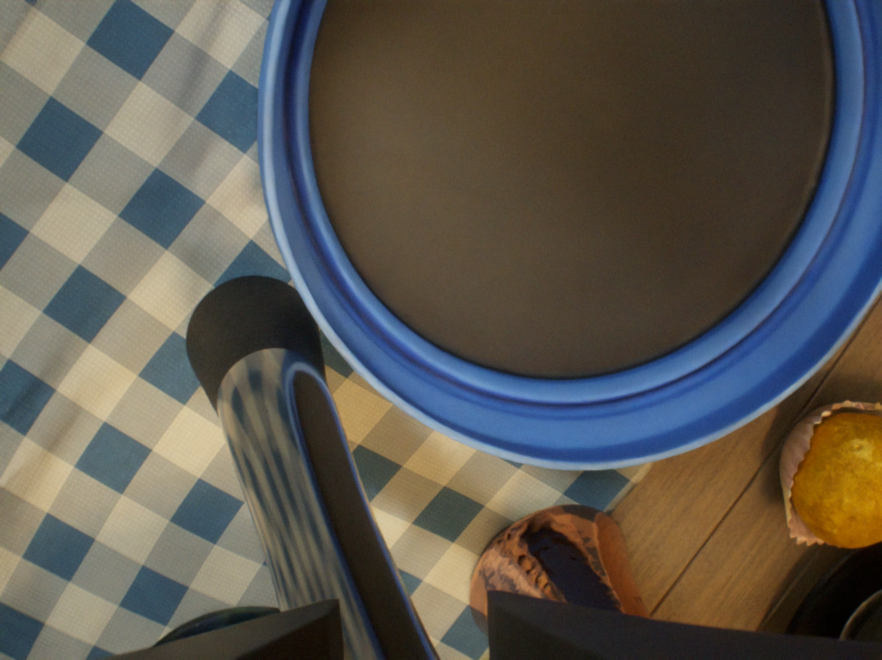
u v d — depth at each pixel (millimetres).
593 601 286
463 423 271
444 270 277
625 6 267
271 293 256
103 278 255
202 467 278
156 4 237
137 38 239
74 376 260
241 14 245
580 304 291
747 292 307
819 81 293
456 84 261
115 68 239
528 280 284
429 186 268
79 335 257
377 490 296
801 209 304
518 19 260
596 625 87
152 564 282
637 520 329
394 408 289
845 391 339
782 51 286
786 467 325
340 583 146
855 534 310
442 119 263
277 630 94
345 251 267
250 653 81
